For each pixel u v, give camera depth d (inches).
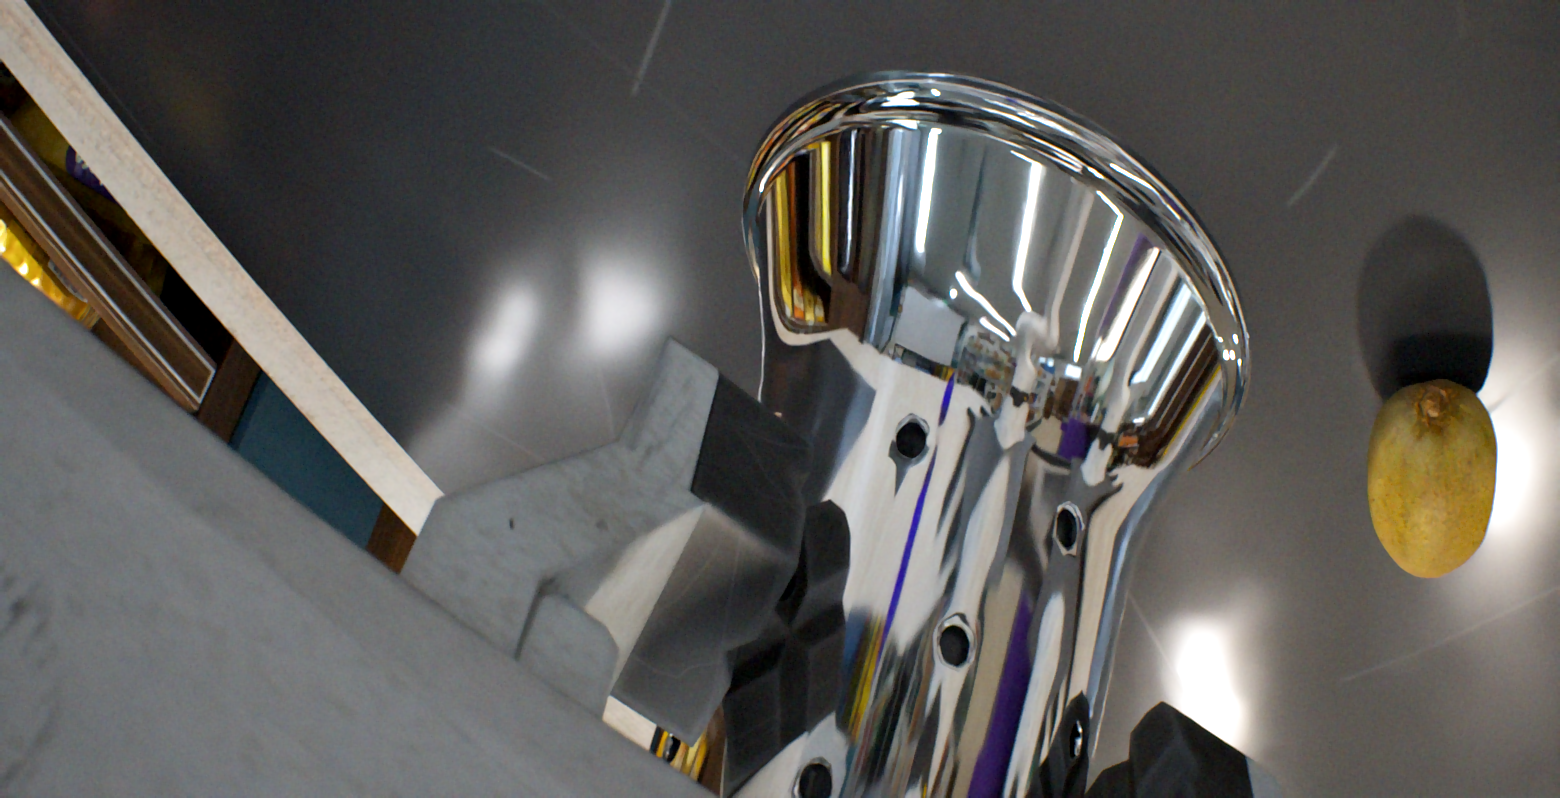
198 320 36.99
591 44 16.55
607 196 18.59
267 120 20.11
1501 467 15.82
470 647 2.43
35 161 28.75
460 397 24.17
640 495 3.58
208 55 19.41
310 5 17.77
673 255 19.03
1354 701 21.03
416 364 23.90
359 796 2.04
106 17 19.60
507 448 24.90
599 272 19.93
